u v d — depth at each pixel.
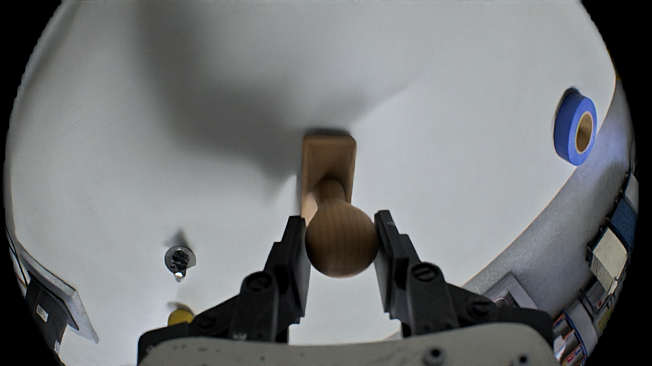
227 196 0.160
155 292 0.196
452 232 0.197
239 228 0.172
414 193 0.174
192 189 0.155
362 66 0.133
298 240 0.100
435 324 0.056
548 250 1.662
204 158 0.147
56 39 0.087
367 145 0.155
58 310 0.176
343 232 0.093
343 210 0.101
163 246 0.173
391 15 0.120
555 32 0.122
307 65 0.130
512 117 0.155
